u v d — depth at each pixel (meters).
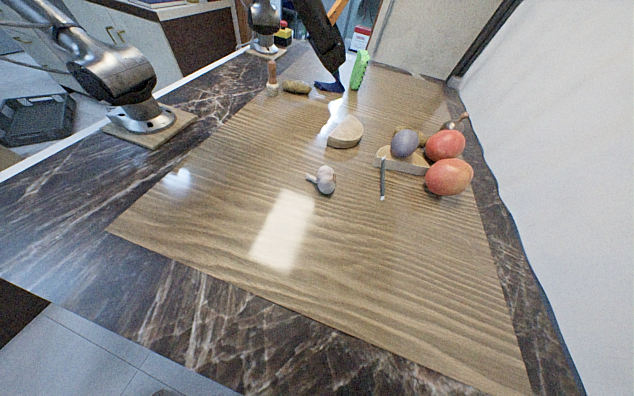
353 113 0.557
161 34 0.896
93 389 0.725
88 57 0.281
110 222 0.279
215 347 0.212
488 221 0.378
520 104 0.467
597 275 0.256
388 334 0.239
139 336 0.209
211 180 0.345
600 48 0.344
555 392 0.228
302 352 0.219
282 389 0.199
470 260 0.317
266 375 0.204
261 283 0.254
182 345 0.209
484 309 0.272
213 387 0.770
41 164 0.321
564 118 0.358
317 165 0.405
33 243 0.249
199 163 0.365
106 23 0.964
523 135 0.425
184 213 0.299
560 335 0.315
